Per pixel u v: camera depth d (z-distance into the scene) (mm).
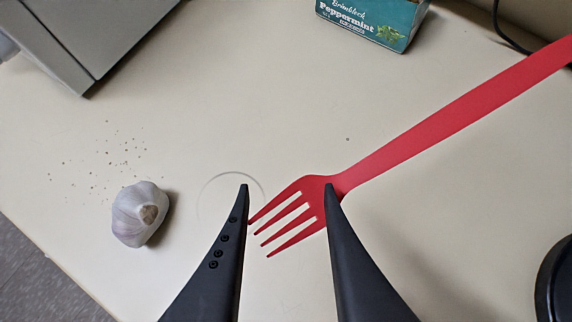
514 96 180
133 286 372
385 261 373
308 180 178
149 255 383
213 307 115
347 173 181
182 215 398
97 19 398
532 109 431
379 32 450
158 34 490
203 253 382
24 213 404
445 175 405
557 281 347
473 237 379
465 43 469
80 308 1216
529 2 439
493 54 461
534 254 370
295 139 426
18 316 1212
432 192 398
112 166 421
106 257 384
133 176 416
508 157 410
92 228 395
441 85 447
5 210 406
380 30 446
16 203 409
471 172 405
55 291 1239
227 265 129
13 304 1226
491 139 419
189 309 115
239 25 491
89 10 383
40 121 447
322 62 465
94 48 416
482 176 403
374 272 126
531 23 459
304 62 465
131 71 469
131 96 455
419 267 370
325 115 437
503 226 382
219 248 135
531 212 386
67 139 436
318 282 368
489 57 460
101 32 412
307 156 418
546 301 335
